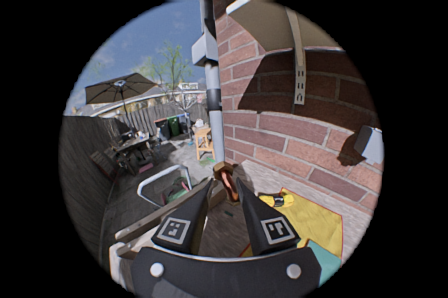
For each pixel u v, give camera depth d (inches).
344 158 4.28
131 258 2.59
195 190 7.99
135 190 47.82
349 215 3.00
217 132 20.39
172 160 82.49
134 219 29.88
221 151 23.20
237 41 6.48
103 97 34.42
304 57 3.36
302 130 7.25
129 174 64.34
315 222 4.55
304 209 6.05
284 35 2.43
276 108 8.45
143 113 122.56
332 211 4.48
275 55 5.22
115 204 34.24
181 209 2.48
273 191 8.91
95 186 26.63
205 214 2.99
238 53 7.57
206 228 6.28
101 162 38.30
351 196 3.69
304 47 2.86
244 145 14.56
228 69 9.93
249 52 6.70
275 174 11.21
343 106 3.08
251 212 2.37
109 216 25.74
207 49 9.58
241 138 14.42
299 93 5.58
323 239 3.01
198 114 207.90
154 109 133.74
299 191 8.05
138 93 69.15
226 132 16.42
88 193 18.74
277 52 4.88
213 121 19.17
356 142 2.87
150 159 83.44
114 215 27.70
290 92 6.47
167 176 61.82
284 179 10.15
